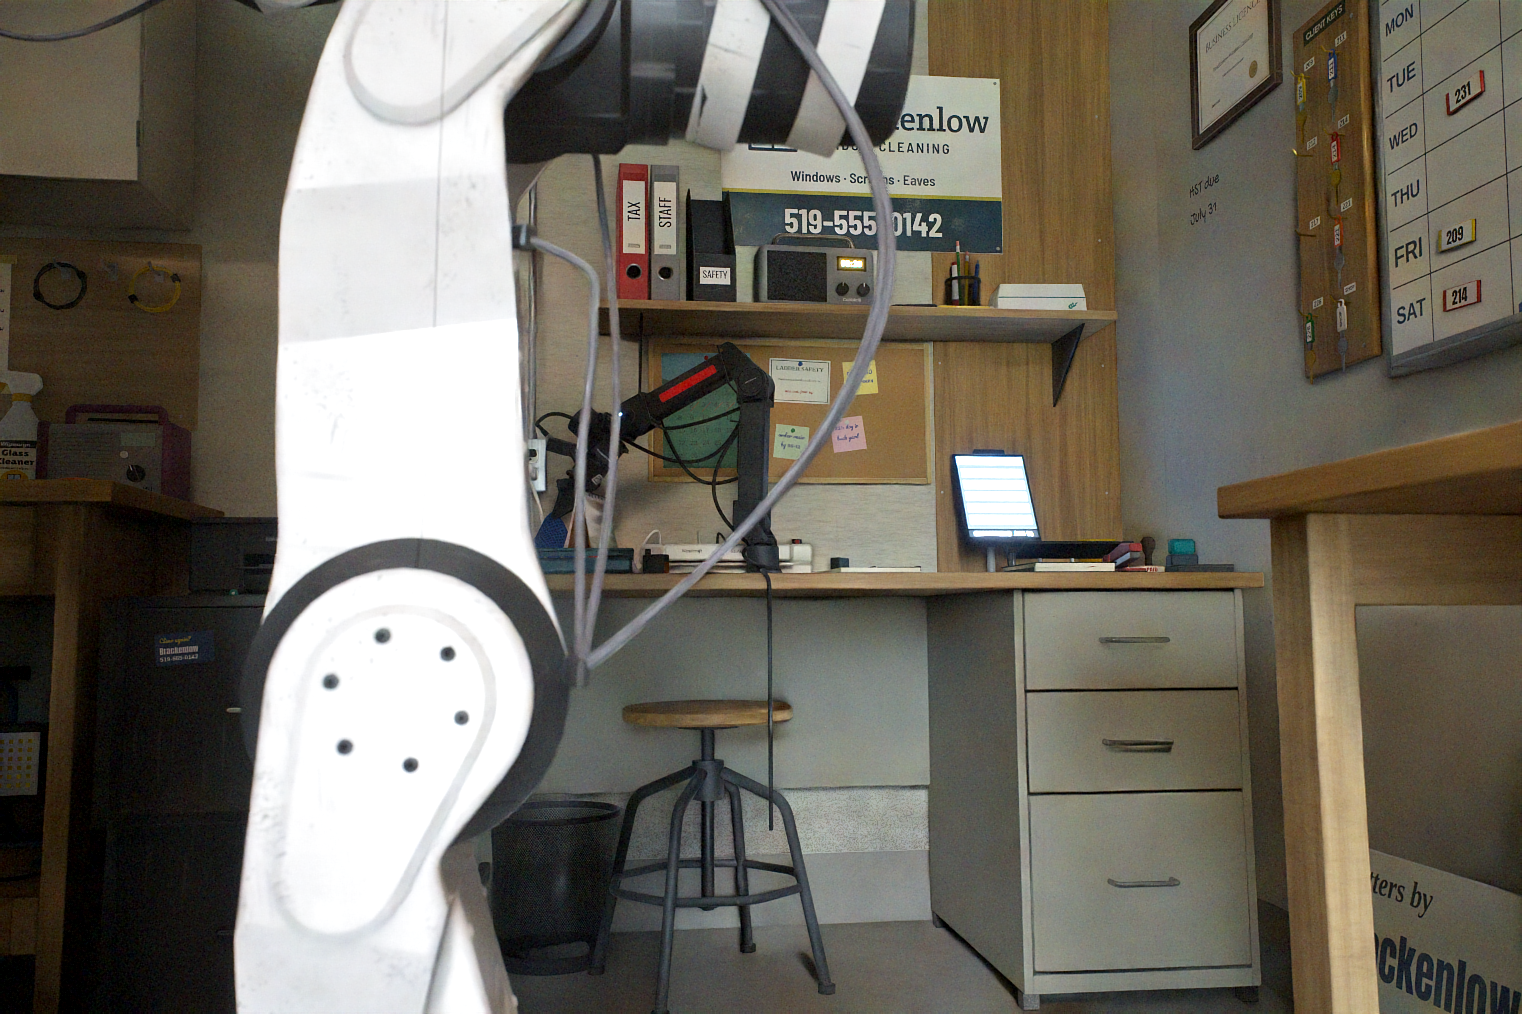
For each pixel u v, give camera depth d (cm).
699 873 273.6
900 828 280.2
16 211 259.0
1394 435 192.2
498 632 55.2
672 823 219.7
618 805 272.7
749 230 287.3
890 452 286.2
